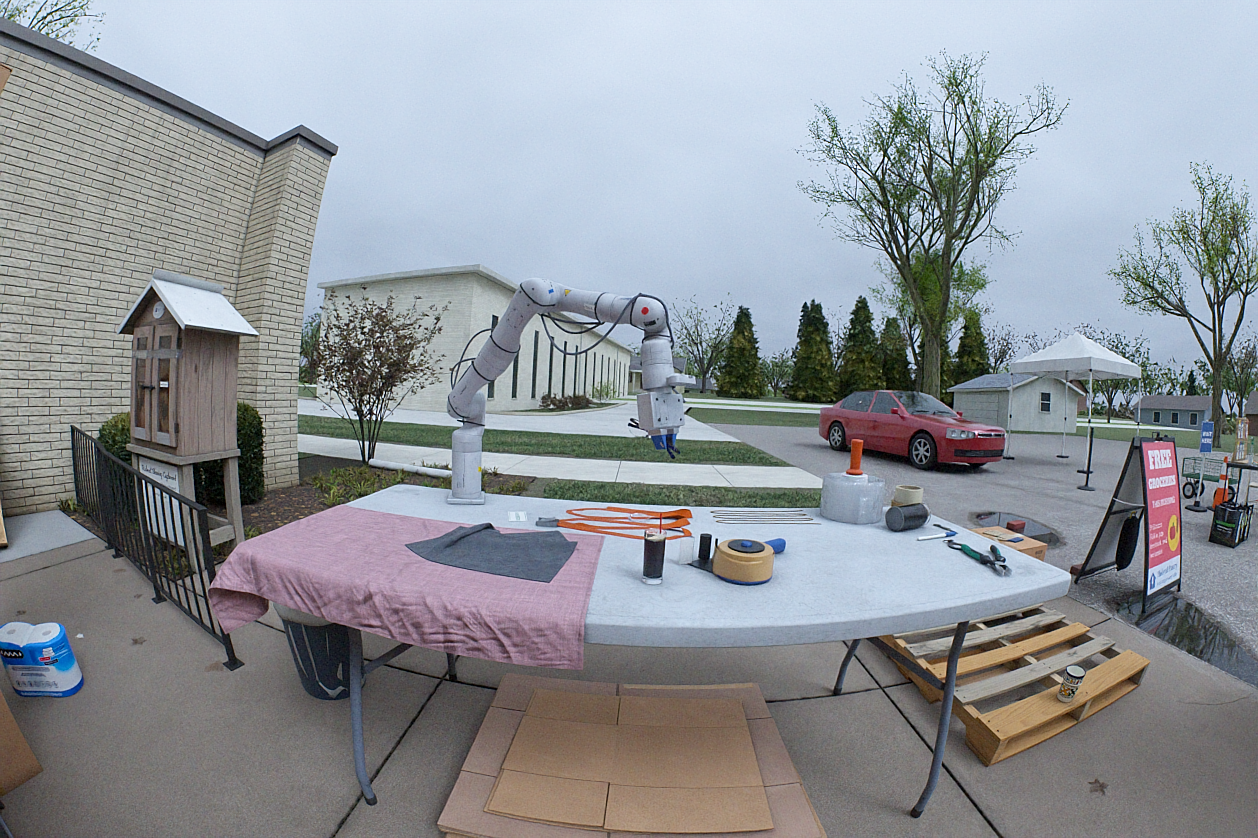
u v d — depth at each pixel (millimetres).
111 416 1995
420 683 1280
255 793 569
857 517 1227
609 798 795
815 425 19600
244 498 2684
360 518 974
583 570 819
